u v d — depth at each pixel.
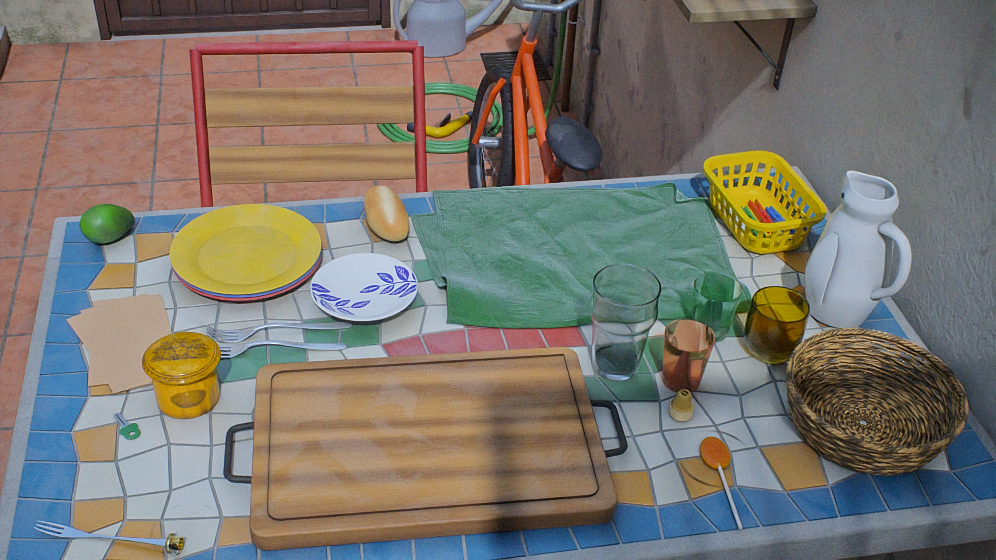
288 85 3.559
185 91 3.502
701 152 2.461
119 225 1.670
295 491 1.303
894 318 1.638
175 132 3.317
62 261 1.656
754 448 1.427
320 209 1.784
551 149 2.307
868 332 1.503
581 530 1.312
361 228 1.750
